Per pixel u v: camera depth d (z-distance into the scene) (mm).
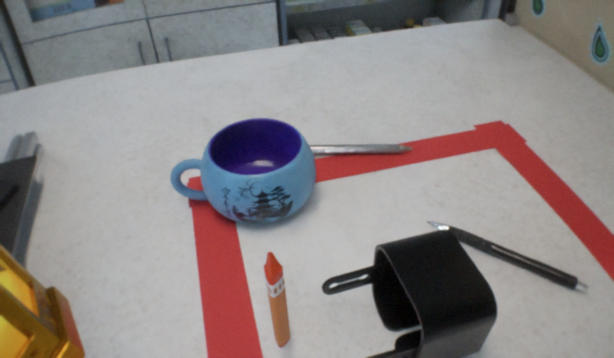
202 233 405
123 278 369
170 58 1365
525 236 394
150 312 344
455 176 458
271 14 1404
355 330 329
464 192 439
